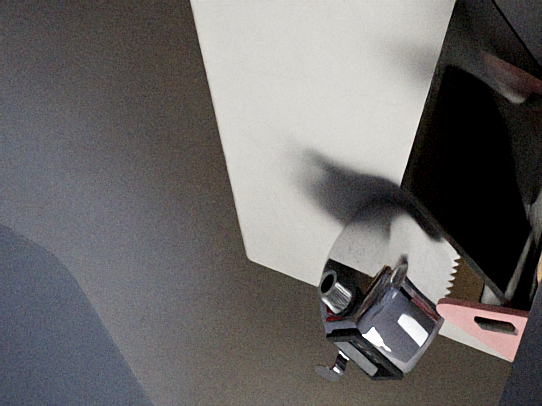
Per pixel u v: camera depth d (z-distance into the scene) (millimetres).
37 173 720
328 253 538
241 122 532
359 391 656
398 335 509
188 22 746
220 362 669
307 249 595
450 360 657
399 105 475
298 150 530
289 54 479
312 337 669
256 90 508
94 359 100
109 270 694
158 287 688
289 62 484
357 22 447
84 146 723
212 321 677
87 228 704
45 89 739
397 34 443
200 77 732
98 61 742
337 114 497
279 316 675
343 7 444
